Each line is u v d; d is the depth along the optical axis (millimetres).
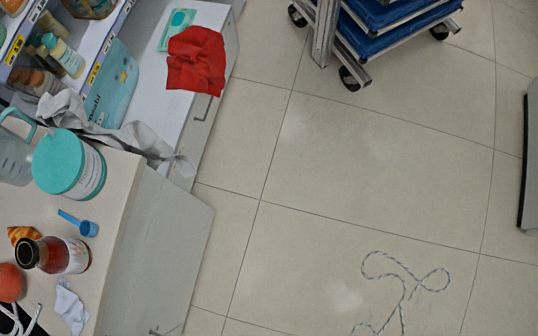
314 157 1510
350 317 1348
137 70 1158
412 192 1457
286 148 1524
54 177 490
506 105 1534
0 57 496
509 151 1478
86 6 762
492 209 1419
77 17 825
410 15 1117
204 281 1406
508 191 1433
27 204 583
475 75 1578
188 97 1163
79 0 737
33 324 519
